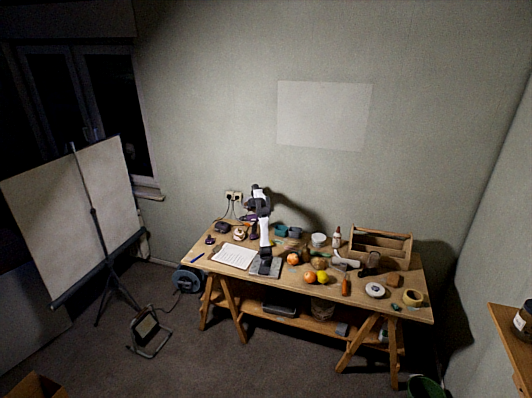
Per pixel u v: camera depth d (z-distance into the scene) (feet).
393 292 5.998
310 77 6.253
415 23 5.288
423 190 6.547
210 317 8.588
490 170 5.949
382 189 6.834
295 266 6.707
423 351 7.597
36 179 5.895
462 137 5.848
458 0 4.969
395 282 6.120
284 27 5.988
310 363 7.349
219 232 7.884
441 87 5.590
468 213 6.458
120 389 6.852
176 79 7.257
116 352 7.661
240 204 8.336
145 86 7.622
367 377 7.034
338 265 6.721
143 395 6.732
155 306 8.961
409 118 5.998
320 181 7.241
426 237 7.011
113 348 7.761
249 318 8.543
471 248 6.365
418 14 5.218
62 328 8.162
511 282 4.740
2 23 8.144
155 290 9.529
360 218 7.341
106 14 7.055
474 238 6.294
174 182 8.754
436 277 7.395
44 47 8.398
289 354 7.563
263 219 6.323
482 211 6.116
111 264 7.920
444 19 5.136
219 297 7.970
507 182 5.317
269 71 6.466
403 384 6.884
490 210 5.785
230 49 6.523
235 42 6.423
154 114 7.916
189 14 6.470
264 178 7.710
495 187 5.725
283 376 7.075
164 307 8.924
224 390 6.809
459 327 6.365
